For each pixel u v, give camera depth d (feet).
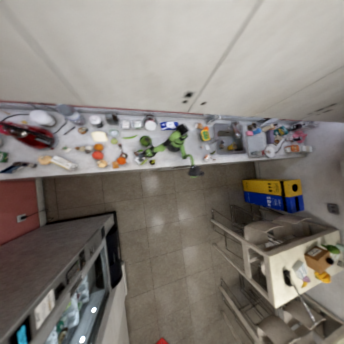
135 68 1.138
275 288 3.858
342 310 5.294
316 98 2.012
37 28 0.784
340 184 4.937
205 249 7.162
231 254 7.683
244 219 8.134
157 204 6.461
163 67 1.157
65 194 5.296
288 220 5.193
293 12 0.832
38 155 2.861
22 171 2.761
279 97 1.873
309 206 5.971
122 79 1.249
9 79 1.125
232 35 0.938
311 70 1.380
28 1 0.668
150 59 1.065
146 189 6.331
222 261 7.462
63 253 2.606
